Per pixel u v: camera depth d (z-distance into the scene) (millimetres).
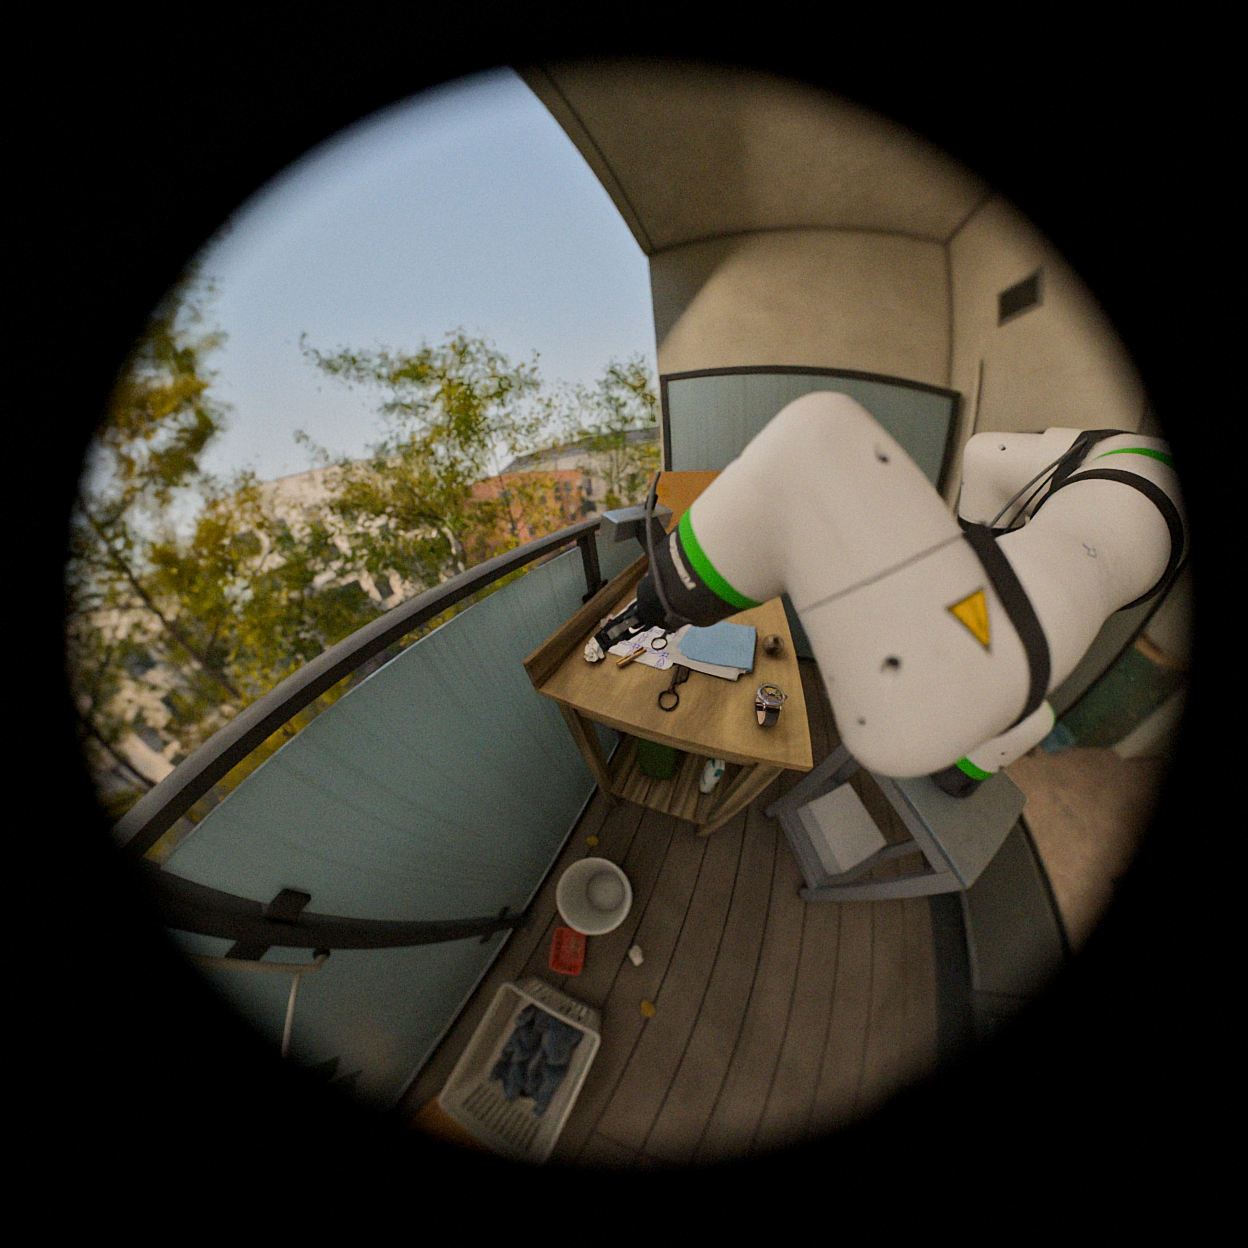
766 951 328
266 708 90
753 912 451
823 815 535
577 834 769
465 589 304
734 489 124
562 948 396
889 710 69
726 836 711
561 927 435
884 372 541
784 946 326
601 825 803
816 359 666
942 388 381
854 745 88
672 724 344
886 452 65
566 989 279
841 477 76
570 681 440
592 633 572
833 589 89
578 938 429
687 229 407
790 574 117
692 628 531
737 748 294
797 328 612
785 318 605
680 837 737
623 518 217
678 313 766
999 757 132
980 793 164
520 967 323
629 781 769
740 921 435
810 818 561
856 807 516
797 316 575
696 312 736
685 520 169
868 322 438
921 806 213
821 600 98
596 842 738
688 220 356
